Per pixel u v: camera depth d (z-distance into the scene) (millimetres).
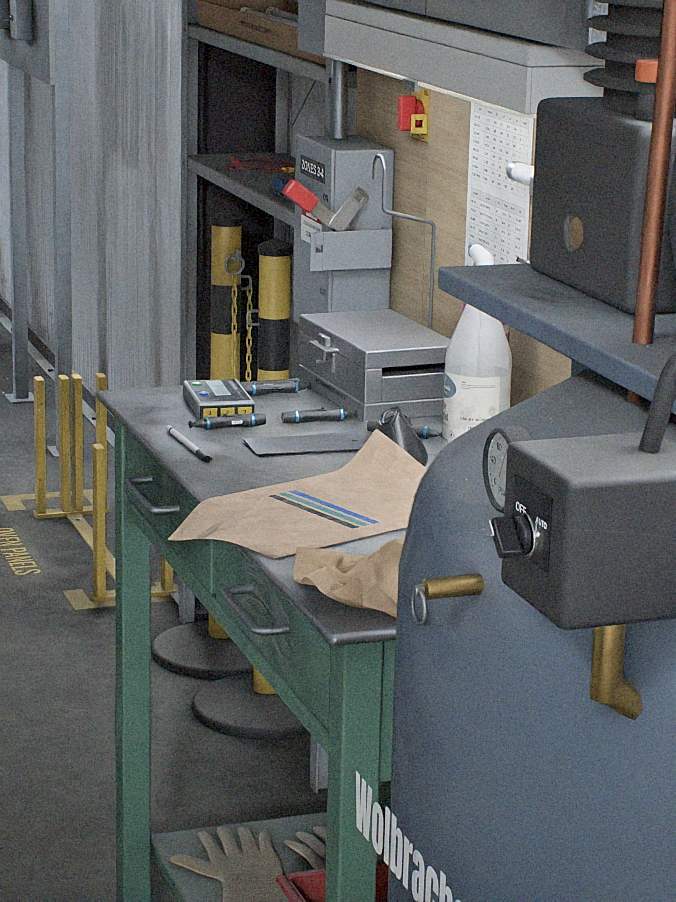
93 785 3975
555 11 2269
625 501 1364
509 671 1525
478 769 1568
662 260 1714
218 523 2557
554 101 1833
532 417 1677
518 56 2333
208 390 3060
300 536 2508
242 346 4811
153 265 5727
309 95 4436
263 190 4103
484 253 2740
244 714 4234
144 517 3053
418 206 3311
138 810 3275
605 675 1443
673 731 1451
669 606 1396
